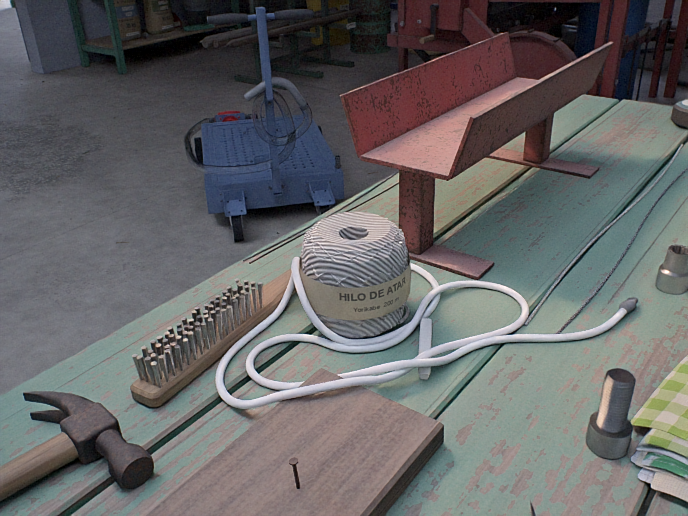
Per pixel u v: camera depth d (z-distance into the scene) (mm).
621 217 832
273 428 489
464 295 685
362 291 579
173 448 507
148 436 520
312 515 419
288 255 773
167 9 5273
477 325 637
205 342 601
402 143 755
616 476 470
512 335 609
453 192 917
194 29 5365
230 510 425
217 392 564
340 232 616
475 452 494
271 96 2283
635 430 508
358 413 500
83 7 5141
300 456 464
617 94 3771
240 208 2456
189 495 437
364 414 499
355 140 720
